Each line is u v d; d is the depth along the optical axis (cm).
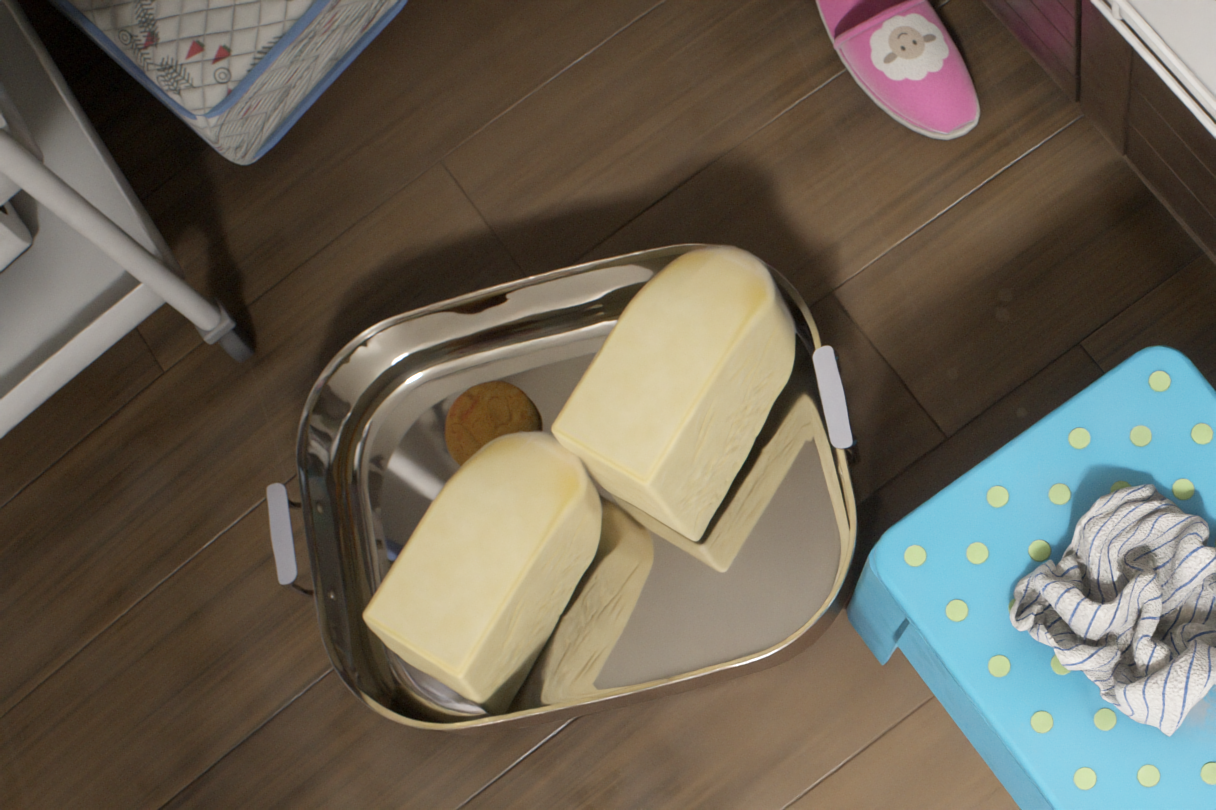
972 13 149.0
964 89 144.2
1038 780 115.9
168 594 141.3
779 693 140.0
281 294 145.3
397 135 147.5
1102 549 115.6
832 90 147.9
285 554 127.8
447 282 145.4
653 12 149.2
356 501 141.8
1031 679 116.8
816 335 135.0
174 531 142.1
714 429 132.6
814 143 147.1
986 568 118.0
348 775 139.0
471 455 140.8
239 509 142.4
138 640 140.7
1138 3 95.9
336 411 138.4
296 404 143.8
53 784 138.8
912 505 142.3
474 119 147.7
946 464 142.8
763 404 138.8
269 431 143.4
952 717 127.8
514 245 145.8
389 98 148.1
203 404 143.9
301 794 138.7
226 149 140.0
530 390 143.5
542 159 147.0
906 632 122.9
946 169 146.7
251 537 142.1
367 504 142.0
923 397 143.6
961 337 144.4
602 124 147.5
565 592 138.1
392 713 130.8
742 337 129.0
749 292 129.9
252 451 143.2
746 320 129.1
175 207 146.7
